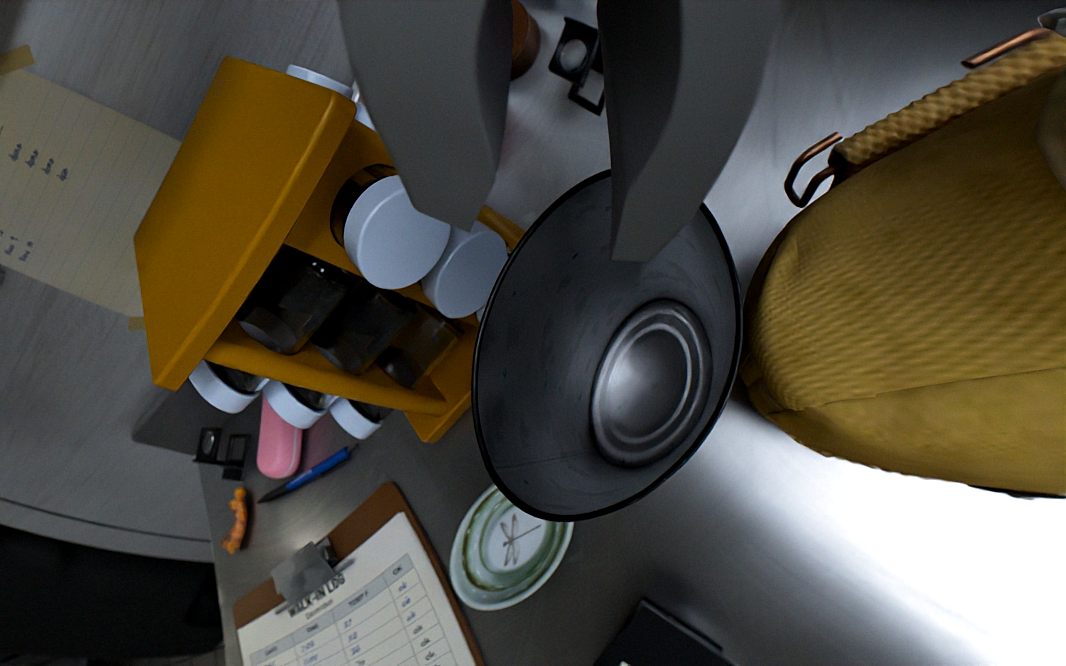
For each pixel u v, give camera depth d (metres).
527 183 0.222
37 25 0.393
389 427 0.267
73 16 0.388
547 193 0.200
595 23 0.160
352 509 0.251
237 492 0.383
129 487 0.582
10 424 0.551
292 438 0.350
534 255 0.094
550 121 0.209
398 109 0.066
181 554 0.657
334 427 0.326
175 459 0.553
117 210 0.435
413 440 0.236
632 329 0.087
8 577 0.836
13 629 0.832
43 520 0.633
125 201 0.432
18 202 0.441
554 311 0.099
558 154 0.195
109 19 0.386
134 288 0.461
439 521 0.168
